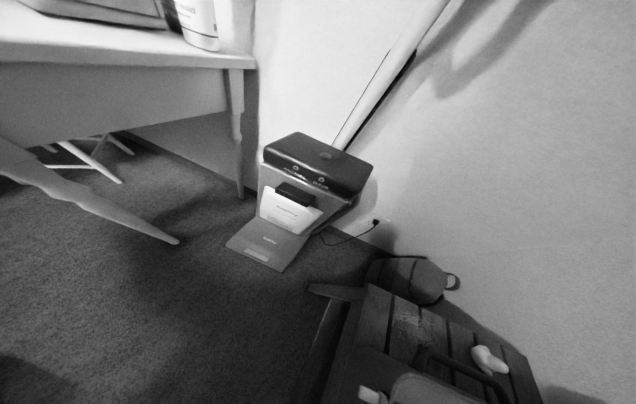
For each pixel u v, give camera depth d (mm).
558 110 258
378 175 495
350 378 232
